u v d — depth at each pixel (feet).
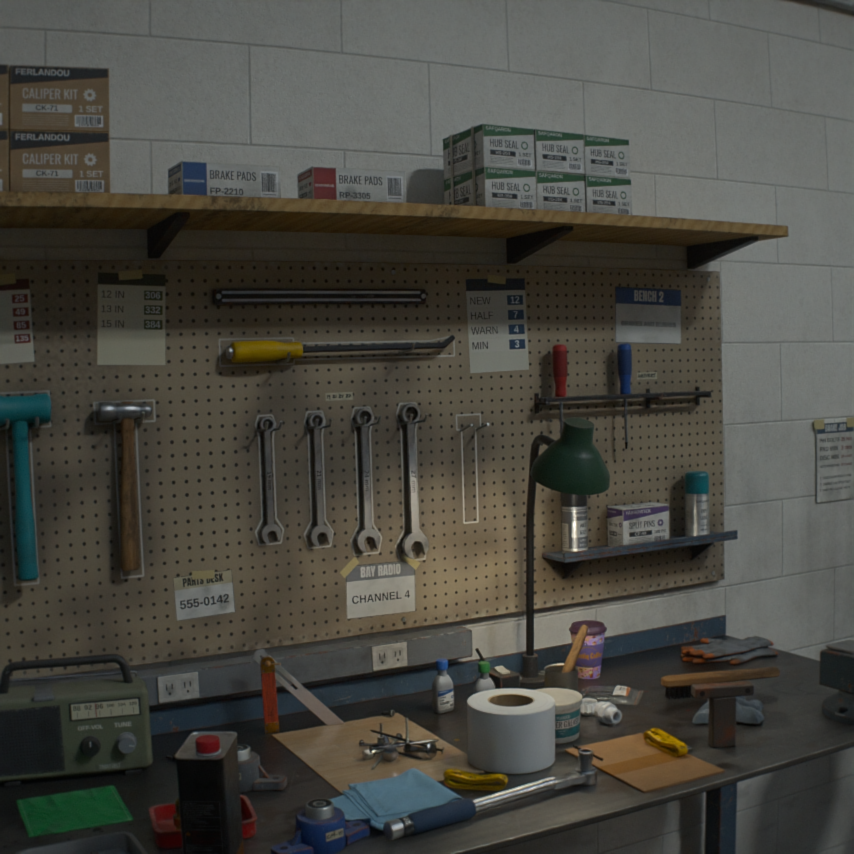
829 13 9.486
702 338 8.786
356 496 7.450
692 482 8.536
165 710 6.869
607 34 8.357
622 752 6.280
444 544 7.770
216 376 6.978
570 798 5.657
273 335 7.143
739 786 9.255
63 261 6.511
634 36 8.477
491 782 5.874
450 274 7.721
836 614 9.718
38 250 6.502
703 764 6.015
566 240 8.204
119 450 6.710
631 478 8.502
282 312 7.166
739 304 9.046
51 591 6.543
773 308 9.226
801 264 9.368
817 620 9.606
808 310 9.421
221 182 6.365
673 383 8.662
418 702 7.457
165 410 6.835
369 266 7.437
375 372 7.484
